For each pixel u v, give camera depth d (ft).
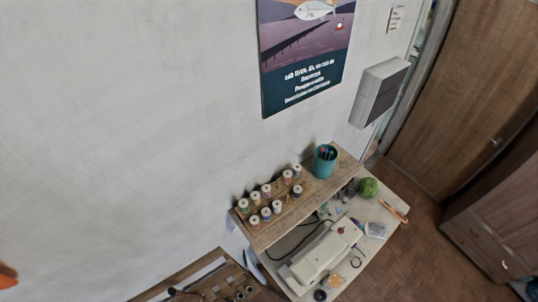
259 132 1.520
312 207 1.975
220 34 0.845
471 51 3.147
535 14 1.425
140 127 0.876
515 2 1.678
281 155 1.964
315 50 1.281
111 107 0.716
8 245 0.536
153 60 0.726
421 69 4.687
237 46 0.946
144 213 1.237
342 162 2.342
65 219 0.800
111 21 0.515
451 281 4.101
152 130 0.933
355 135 3.146
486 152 3.807
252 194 1.787
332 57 1.445
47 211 0.691
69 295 1.098
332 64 1.503
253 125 1.426
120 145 0.850
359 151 4.038
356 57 1.704
